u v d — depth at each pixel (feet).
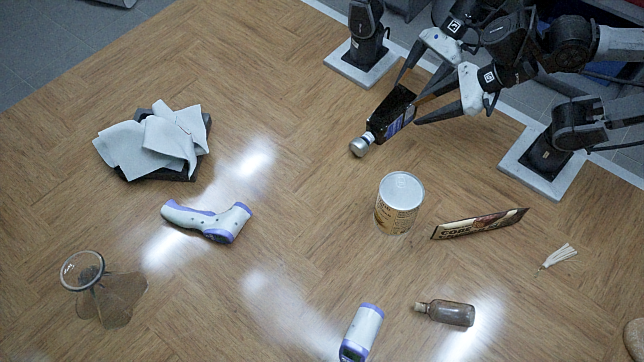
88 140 3.356
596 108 2.791
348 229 2.994
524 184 3.167
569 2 7.104
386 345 2.613
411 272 2.843
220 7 4.145
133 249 2.911
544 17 7.009
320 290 2.779
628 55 2.295
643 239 2.970
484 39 2.466
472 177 3.210
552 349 2.608
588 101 2.820
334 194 3.131
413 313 2.710
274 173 3.217
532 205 3.096
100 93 3.596
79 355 2.574
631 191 3.159
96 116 3.475
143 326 2.660
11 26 7.723
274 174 3.213
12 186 3.148
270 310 2.713
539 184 3.126
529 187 3.155
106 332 2.641
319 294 2.766
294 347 2.604
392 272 2.842
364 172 3.226
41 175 3.196
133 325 2.663
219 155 3.294
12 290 2.767
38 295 2.752
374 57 3.683
